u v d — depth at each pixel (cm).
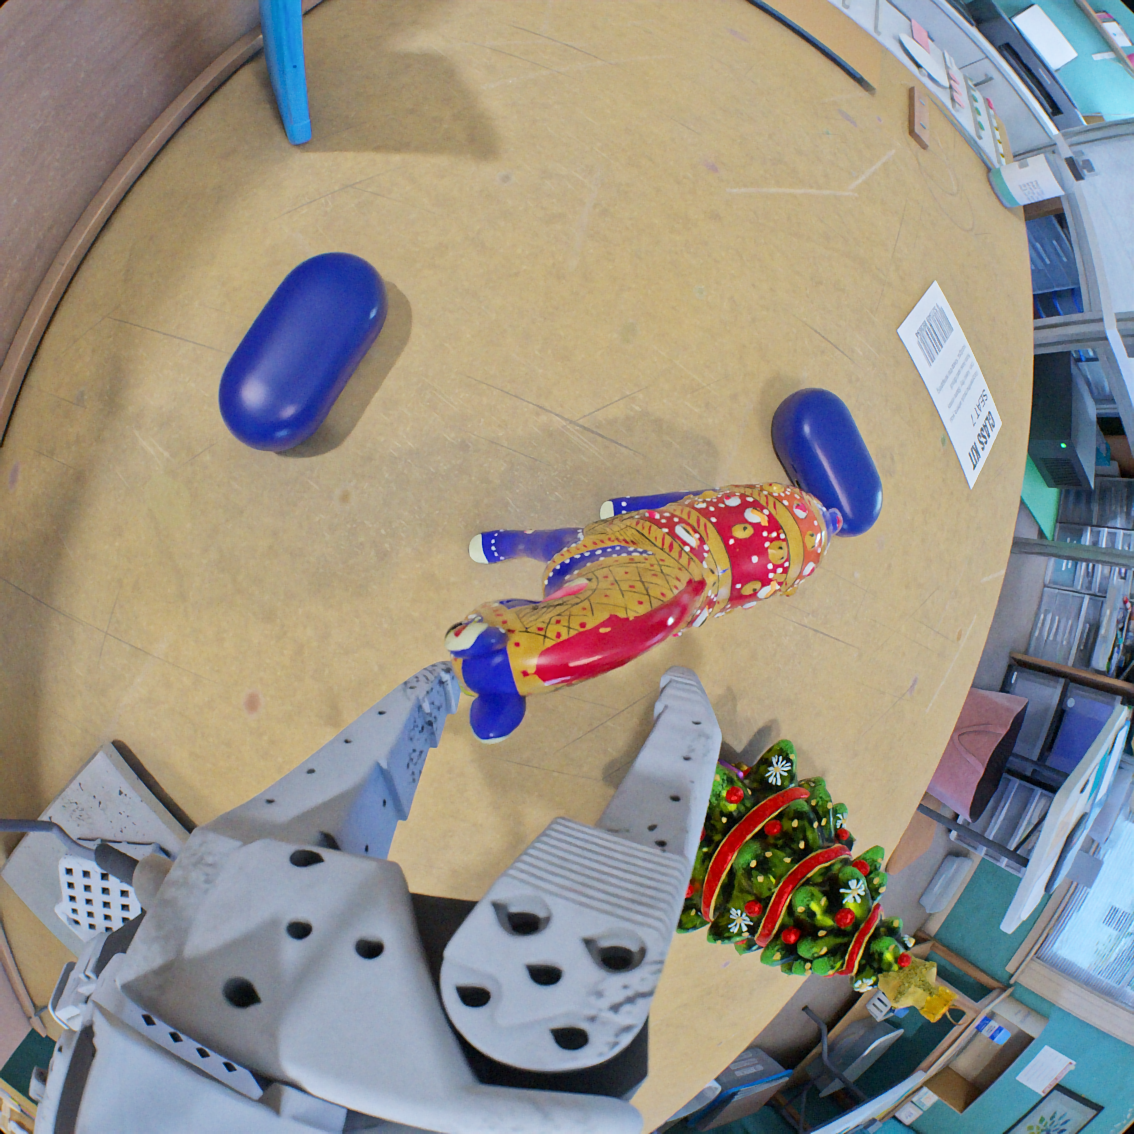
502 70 16.2
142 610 15.1
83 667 14.3
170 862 5.8
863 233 22.8
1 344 10.1
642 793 7.8
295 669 17.1
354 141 15.1
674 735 9.1
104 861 5.5
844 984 166.6
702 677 22.0
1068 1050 55.2
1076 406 101.6
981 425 27.2
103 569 14.4
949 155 26.0
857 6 22.0
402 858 18.9
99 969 7.3
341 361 14.4
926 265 24.7
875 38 23.2
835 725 25.0
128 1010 5.9
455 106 16.0
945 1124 79.7
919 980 9.5
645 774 8.2
